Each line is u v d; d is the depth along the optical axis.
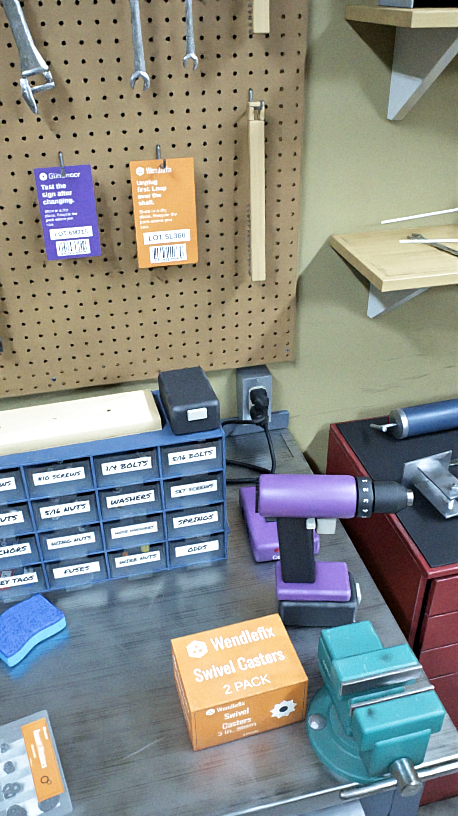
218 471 1.050
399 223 1.280
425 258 1.149
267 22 0.971
